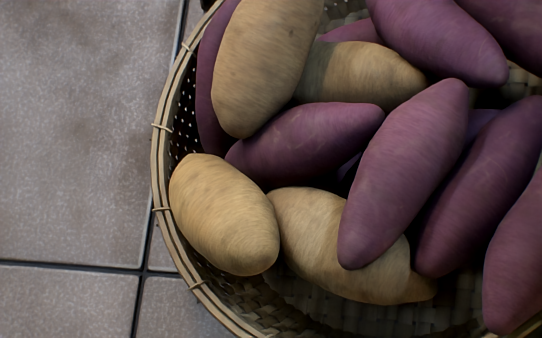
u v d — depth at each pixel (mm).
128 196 1006
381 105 871
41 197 1029
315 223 832
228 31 865
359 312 918
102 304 983
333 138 834
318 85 880
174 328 959
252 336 862
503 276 778
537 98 846
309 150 843
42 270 1008
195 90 967
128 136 1023
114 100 1037
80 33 1067
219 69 861
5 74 1077
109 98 1039
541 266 770
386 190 791
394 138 802
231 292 919
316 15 864
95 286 990
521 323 785
